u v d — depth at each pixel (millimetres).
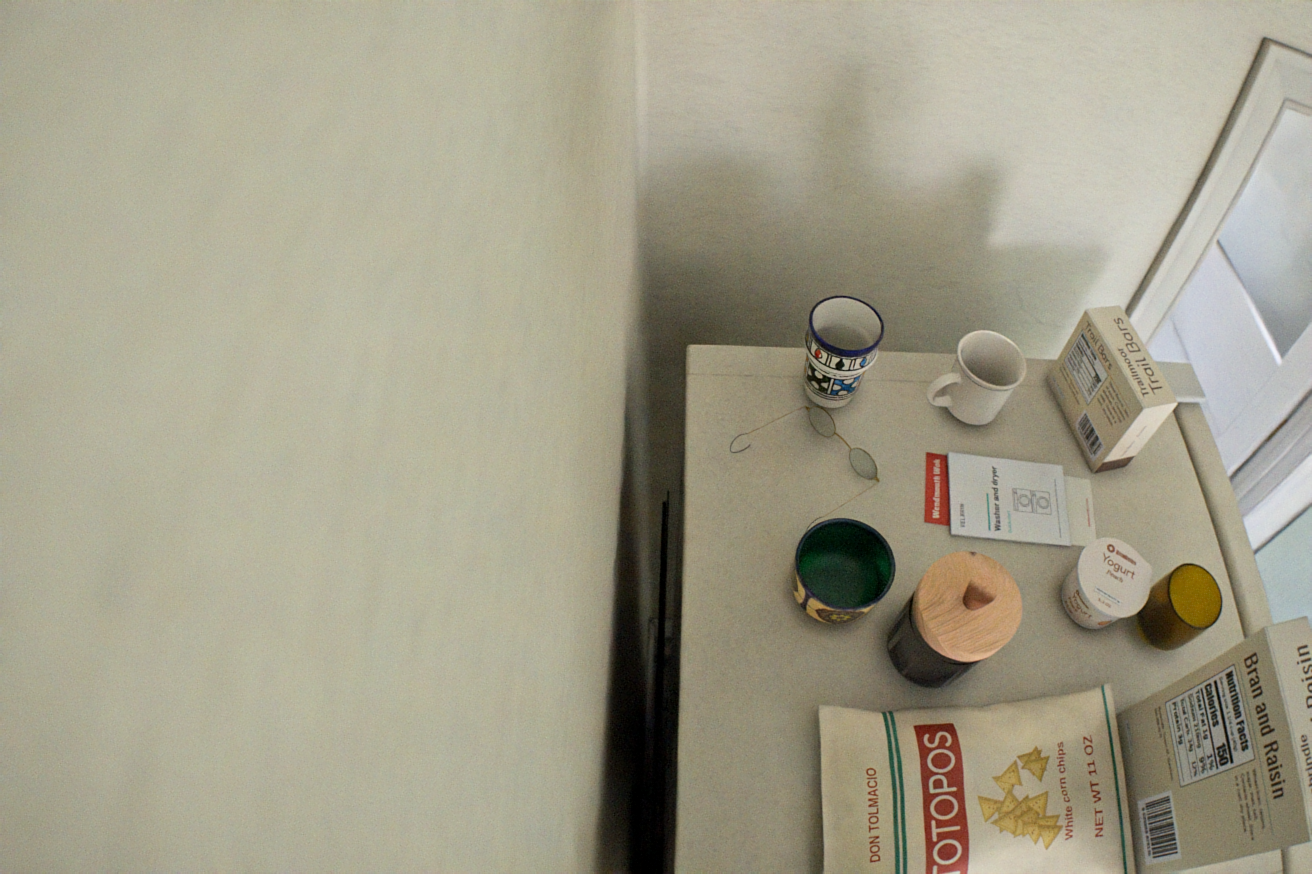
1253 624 689
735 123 928
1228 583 720
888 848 544
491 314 228
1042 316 1179
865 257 1103
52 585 52
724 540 776
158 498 71
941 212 1022
